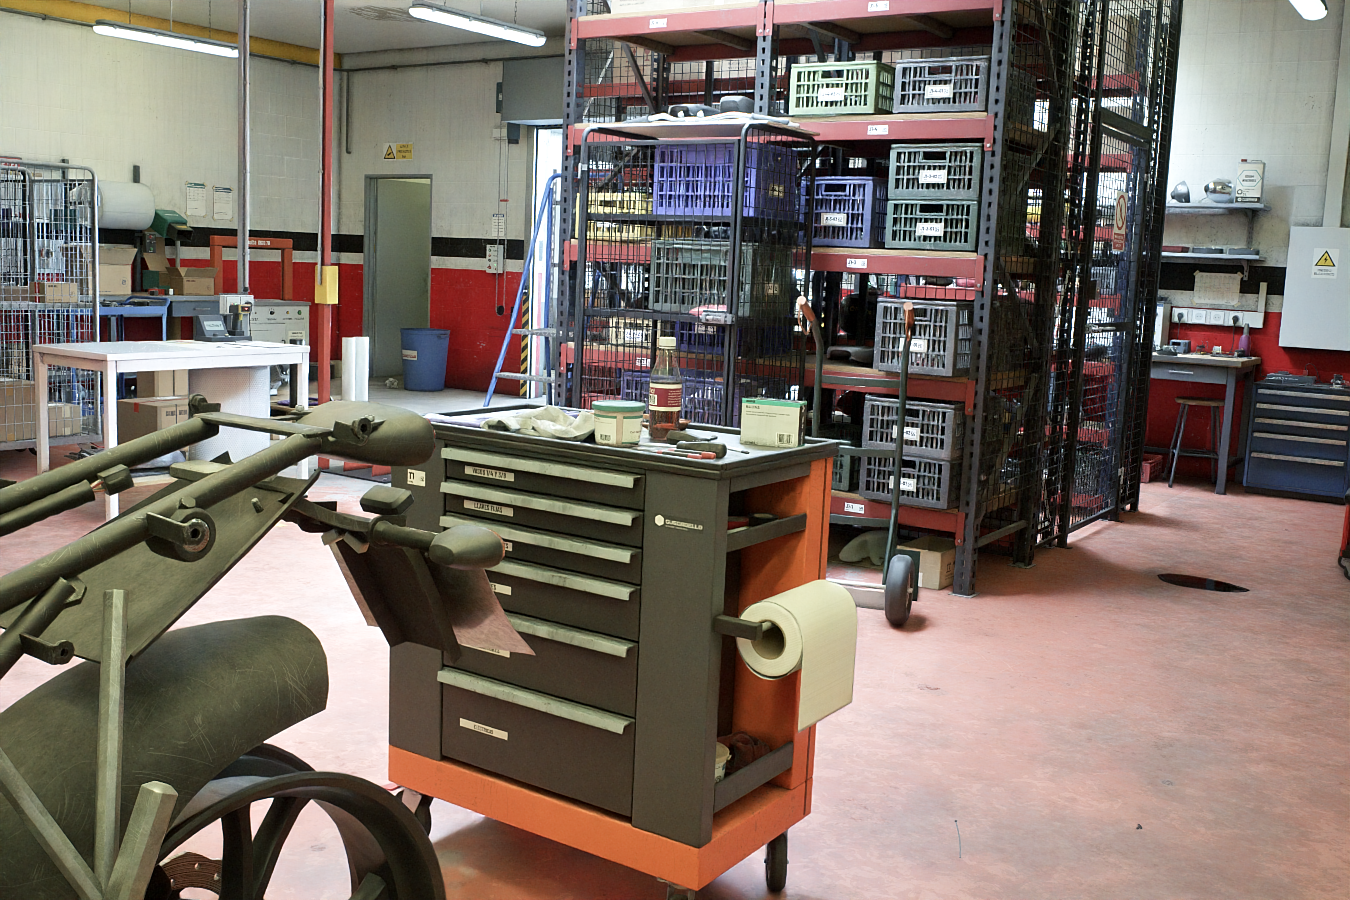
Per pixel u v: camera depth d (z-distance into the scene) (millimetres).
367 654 4252
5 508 1007
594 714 2488
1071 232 6261
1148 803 3293
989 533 6135
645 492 2388
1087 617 5112
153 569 1040
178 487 1135
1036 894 2780
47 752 947
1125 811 3238
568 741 2551
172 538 908
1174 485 8601
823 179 5567
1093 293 6296
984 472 5305
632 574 2425
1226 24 8618
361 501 1249
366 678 4012
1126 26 6896
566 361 6415
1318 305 8349
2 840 902
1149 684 4282
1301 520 7482
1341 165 8275
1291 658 4649
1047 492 6157
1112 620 5081
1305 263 8368
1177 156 8876
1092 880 2854
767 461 2421
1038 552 6298
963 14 5608
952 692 4121
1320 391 8085
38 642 829
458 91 12452
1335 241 8257
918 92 5278
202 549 964
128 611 992
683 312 5475
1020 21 5698
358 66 13170
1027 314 5930
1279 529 7170
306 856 2811
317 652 1130
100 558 900
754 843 2575
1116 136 6387
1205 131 8759
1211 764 3580
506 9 10565
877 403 5401
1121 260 6741
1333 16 8254
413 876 1277
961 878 2842
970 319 5296
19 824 908
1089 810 3236
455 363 12802
